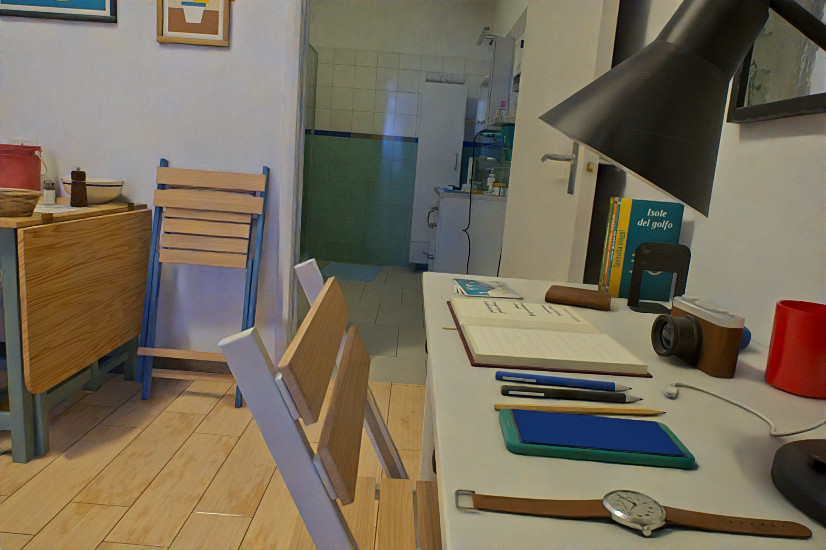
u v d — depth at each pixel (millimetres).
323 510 559
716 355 677
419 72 5389
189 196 2257
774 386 657
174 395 2311
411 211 5628
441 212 3673
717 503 405
